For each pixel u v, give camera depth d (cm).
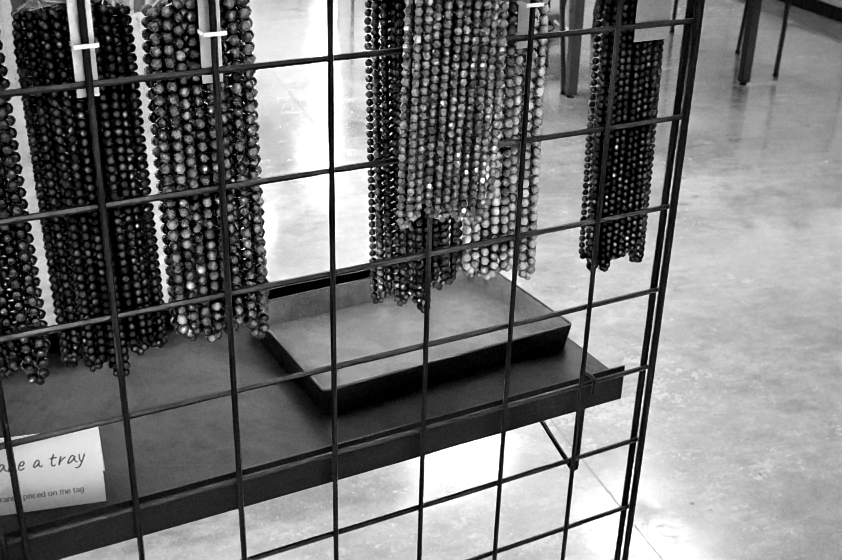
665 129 408.8
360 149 379.1
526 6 73.8
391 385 90.7
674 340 260.9
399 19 72.5
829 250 311.5
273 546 189.9
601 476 210.9
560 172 363.6
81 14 60.3
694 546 192.7
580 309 88.4
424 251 80.2
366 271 109.4
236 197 73.3
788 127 415.6
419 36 67.4
